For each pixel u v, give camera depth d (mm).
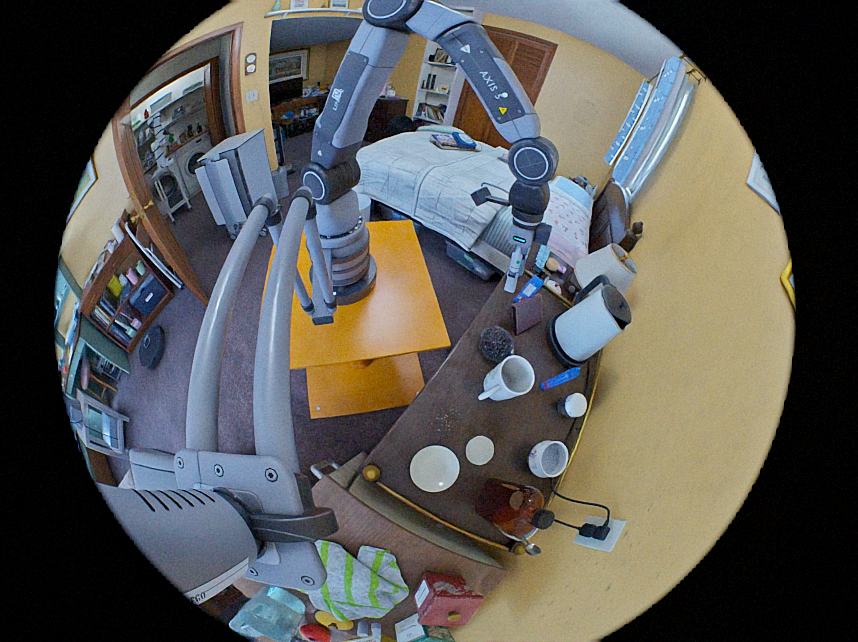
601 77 990
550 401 516
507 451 440
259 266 1466
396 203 1609
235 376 1055
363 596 159
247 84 763
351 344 582
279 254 127
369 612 141
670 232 480
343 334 591
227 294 107
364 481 464
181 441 717
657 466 202
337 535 256
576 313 521
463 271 1750
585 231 1145
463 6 810
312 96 2544
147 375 795
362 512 291
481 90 160
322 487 301
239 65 521
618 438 364
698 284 291
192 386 67
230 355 1106
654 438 256
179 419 783
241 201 1181
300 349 547
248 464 53
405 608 171
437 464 406
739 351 109
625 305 405
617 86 945
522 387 462
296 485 57
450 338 1443
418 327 640
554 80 1421
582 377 566
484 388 503
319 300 412
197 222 1608
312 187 366
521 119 168
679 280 383
